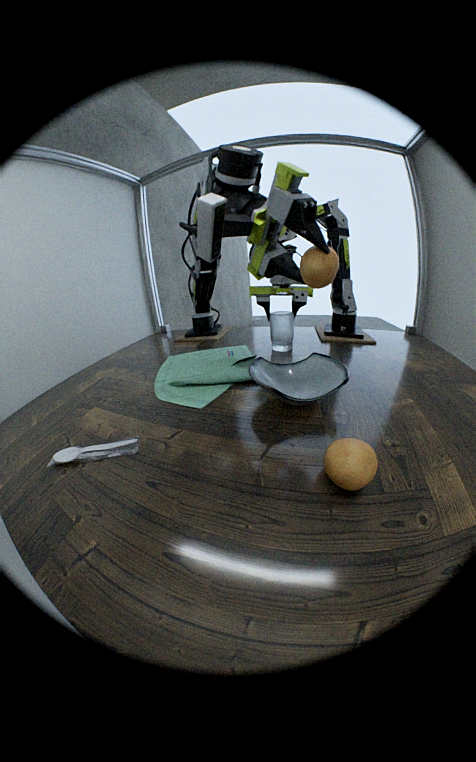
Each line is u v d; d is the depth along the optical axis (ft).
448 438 0.519
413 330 1.916
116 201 1.913
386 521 0.361
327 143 1.238
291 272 0.771
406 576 0.177
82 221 1.539
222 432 0.874
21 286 1.073
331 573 0.284
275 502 0.531
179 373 1.524
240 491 0.586
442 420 0.626
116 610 0.189
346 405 0.929
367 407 0.880
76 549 0.331
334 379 0.950
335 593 0.227
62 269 1.492
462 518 0.207
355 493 0.491
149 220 3.008
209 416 0.995
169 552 0.392
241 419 0.947
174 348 2.215
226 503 0.548
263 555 0.377
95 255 1.879
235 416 0.974
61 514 0.436
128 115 1.327
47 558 0.253
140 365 1.817
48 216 1.095
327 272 0.617
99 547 0.365
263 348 1.888
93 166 1.224
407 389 0.941
